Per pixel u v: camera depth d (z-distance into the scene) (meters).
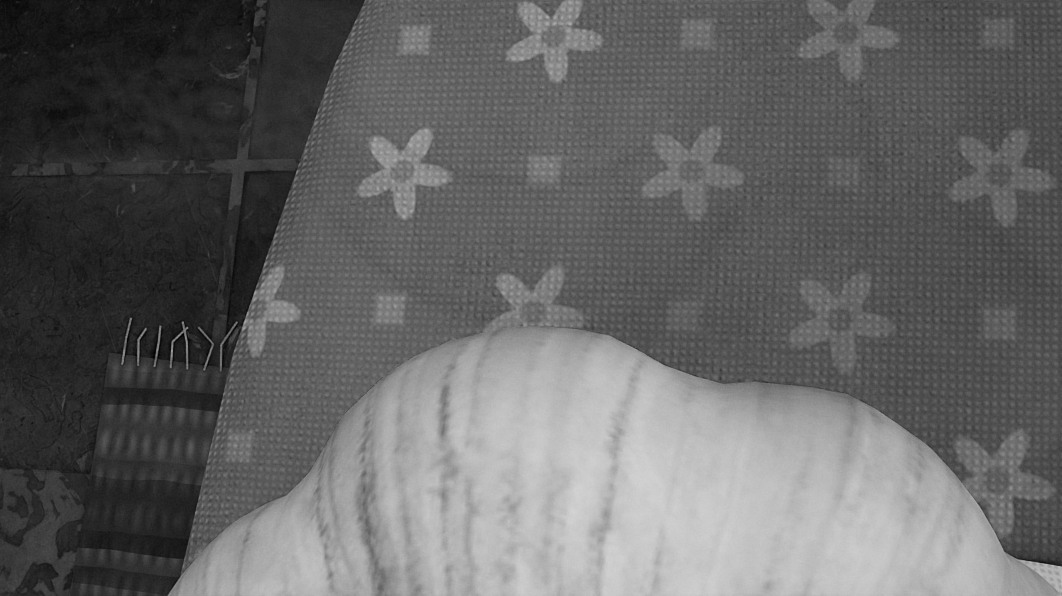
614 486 0.074
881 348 0.320
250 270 1.336
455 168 0.352
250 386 0.355
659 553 0.072
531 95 0.351
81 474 1.341
